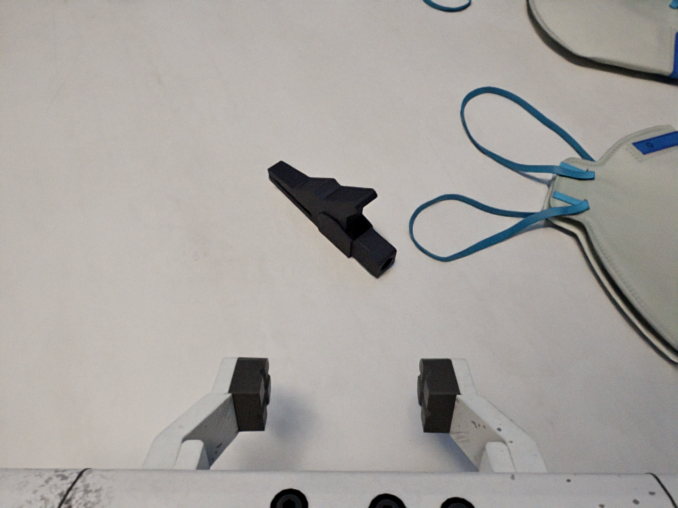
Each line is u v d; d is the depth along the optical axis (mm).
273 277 243
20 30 344
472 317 235
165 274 241
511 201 275
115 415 204
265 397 154
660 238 242
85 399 207
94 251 247
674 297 226
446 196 271
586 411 212
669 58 334
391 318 233
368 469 196
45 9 359
